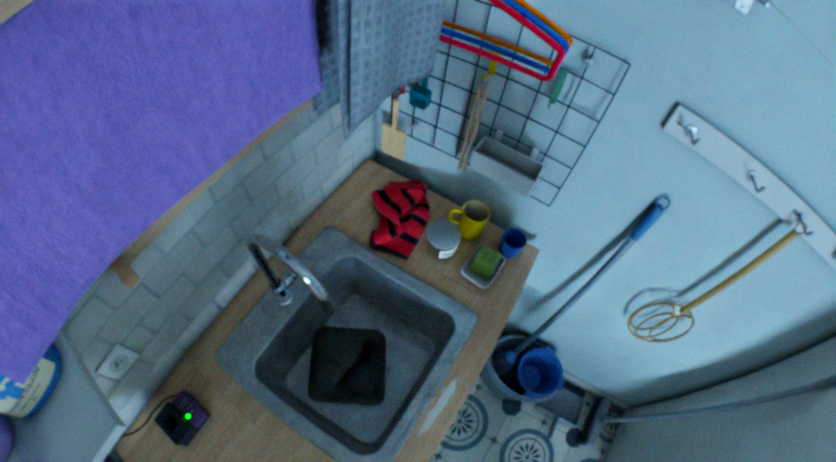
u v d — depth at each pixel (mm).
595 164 742
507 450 1425
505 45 458
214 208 636
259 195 752
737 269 651
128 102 137
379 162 1212
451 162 1018
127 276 423
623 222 804
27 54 73
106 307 461
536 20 379
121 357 522
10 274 99
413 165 1124
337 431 816
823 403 423
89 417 287
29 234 107
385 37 295
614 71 561
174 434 575
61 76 92
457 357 806
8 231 94
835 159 328
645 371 1201
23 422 246
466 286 915
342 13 242
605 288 1016
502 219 1074
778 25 289
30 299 113
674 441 1005
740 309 712
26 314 111
